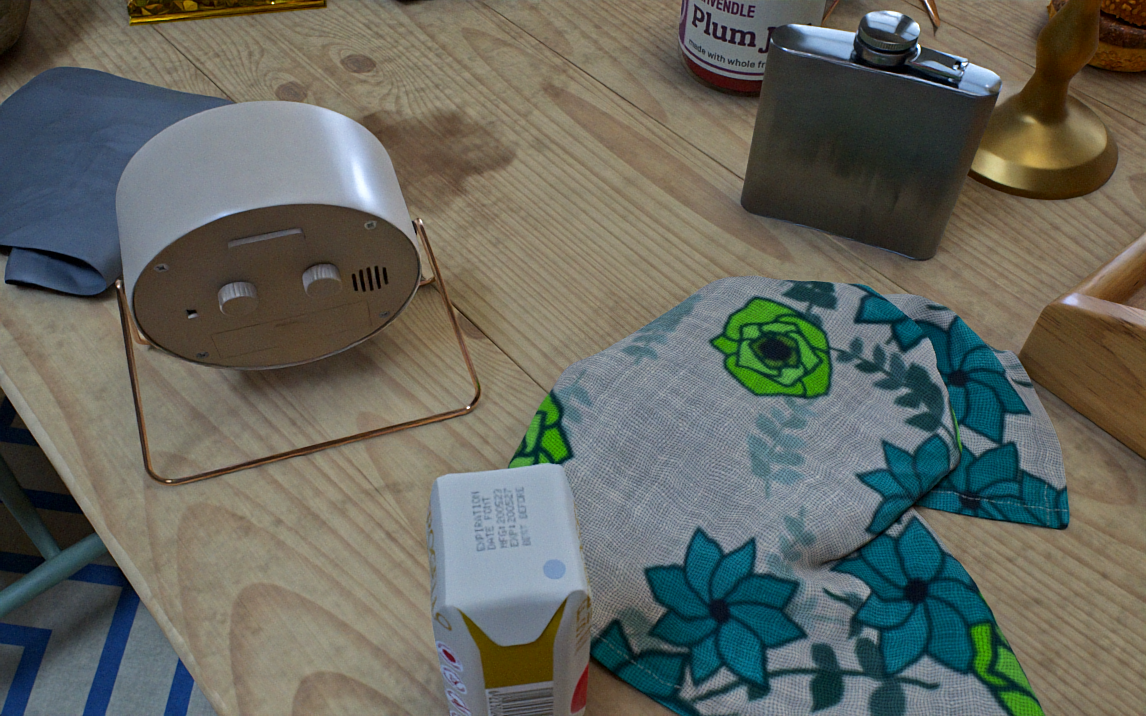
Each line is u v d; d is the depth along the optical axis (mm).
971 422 411
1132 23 548
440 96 550
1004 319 452
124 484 392
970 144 424
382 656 349
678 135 533
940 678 339
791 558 350
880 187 455
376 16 598
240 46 577
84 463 398
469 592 249
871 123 434
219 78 558
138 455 400
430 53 575
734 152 523
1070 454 407
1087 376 406
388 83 557
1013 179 502
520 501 266
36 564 1208
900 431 390
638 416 388
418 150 521
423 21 596
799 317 415
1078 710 341
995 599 366
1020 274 470
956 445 392
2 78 555
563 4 609
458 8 605
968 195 505
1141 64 560
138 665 1130
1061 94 499
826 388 399
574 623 260
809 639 347
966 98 408
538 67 568
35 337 438
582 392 401
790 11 509
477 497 267
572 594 251
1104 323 388
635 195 501
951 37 592
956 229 489
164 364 430
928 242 466
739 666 347
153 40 580
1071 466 403
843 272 470
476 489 268
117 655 1138
